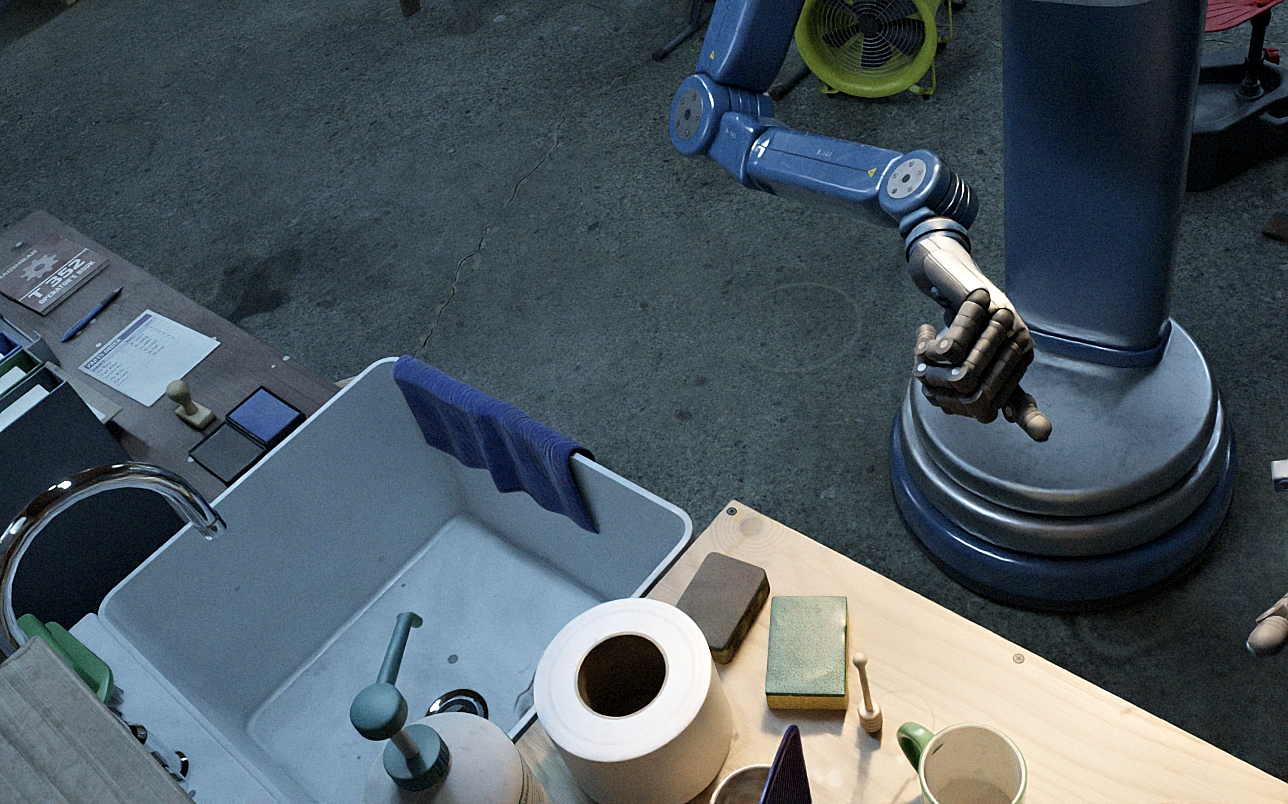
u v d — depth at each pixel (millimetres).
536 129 3496
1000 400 1080
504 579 1647
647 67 3603
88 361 1870
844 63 3179
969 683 1008
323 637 1631
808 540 1150
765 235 2914
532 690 1511
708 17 3698
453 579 1668
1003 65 1739
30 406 1339
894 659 1040
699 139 1513
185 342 1846
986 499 1953
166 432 1706
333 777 1487
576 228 3109
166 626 1434
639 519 1338
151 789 595
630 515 1348
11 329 1984
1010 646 1023
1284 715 1811
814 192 1326
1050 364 2049
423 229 3265
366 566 1649
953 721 987
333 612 1630
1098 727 955
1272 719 1811
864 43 3095
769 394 2537
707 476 2417
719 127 1498
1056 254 1911
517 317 2908
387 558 1674
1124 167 1723
